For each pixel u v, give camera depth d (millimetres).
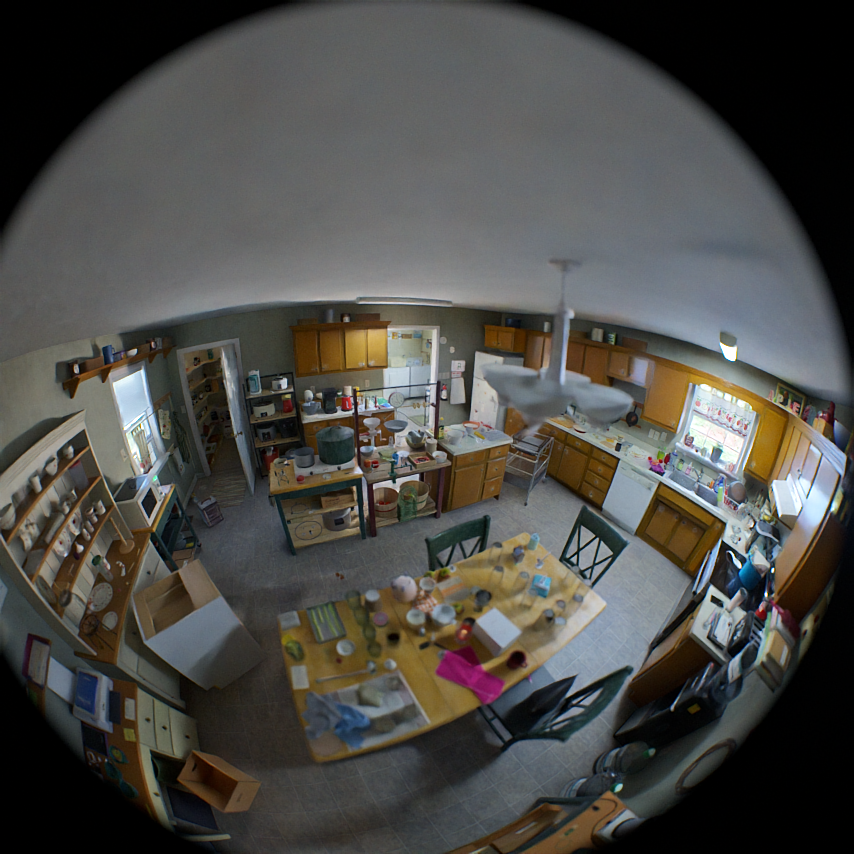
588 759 637
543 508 3332
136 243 322
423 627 1264
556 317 903
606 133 113
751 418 1327
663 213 221
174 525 2114
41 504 584
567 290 1351
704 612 758
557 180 276
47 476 657
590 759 630
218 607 1185
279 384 3607
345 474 2507
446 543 1682
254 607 1963
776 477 804
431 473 3424
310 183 344
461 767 843
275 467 2584
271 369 3762
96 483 1159
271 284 1441
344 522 2824
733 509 1418
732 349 812
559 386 914
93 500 1168
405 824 434
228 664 1247
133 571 1156
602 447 2970
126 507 1420
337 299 3031
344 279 1576
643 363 2459
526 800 489
